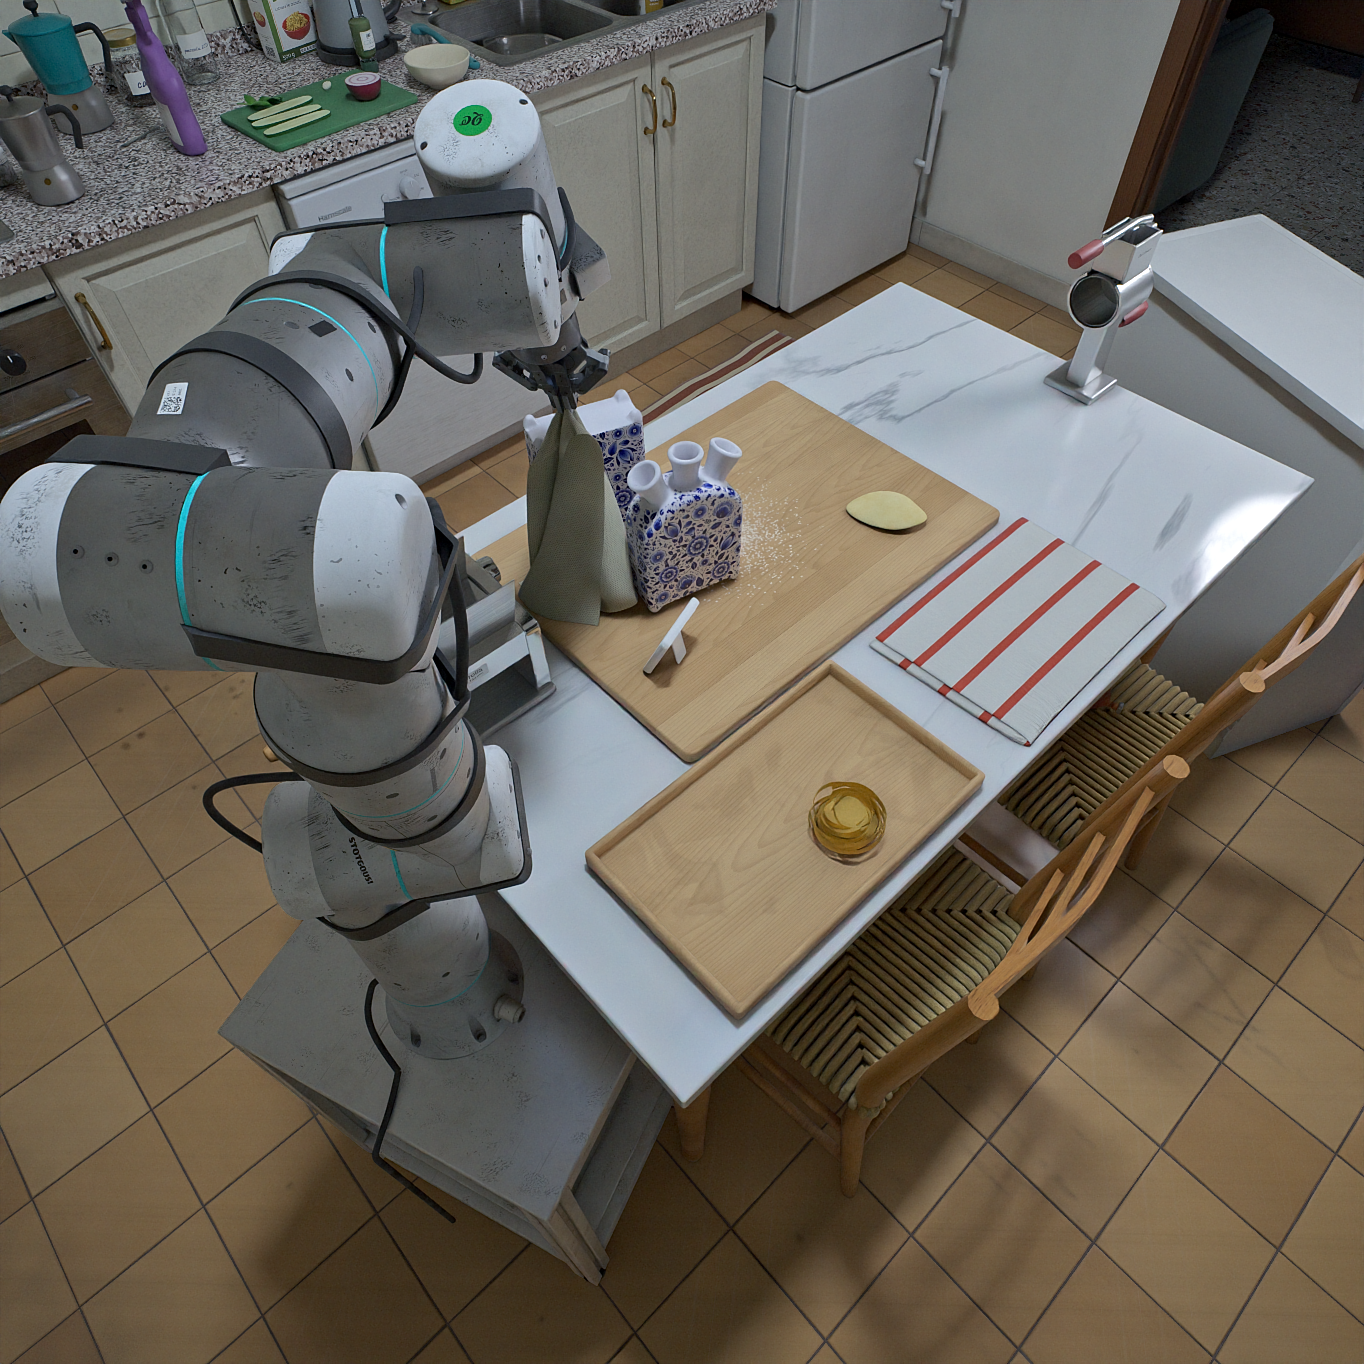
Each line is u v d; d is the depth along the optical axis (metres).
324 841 0.747
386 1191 1.517
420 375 2.285
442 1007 0.974
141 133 1.895
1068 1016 1.675
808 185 2.734
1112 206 2.796
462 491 2.576
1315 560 1.647
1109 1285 1.425
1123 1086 1.601
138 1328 1.407
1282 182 3.641
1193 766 1.997
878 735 1.124
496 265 0.694
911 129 2.909
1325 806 1.933
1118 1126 1.563
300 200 1.853
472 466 2.642
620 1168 1.397
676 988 0.944
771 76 2.579
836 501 1.366
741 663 1.180
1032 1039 1.652
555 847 1.044
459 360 2.338
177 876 1.868
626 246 2.548
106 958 1.765
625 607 1.218
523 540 1.323
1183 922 1.782
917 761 1.101
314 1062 1.048
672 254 2.678
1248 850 1.873
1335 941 1.755
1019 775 1.111
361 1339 1.395
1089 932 1.772
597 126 2.270
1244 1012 1.676
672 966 0.958
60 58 1.795
